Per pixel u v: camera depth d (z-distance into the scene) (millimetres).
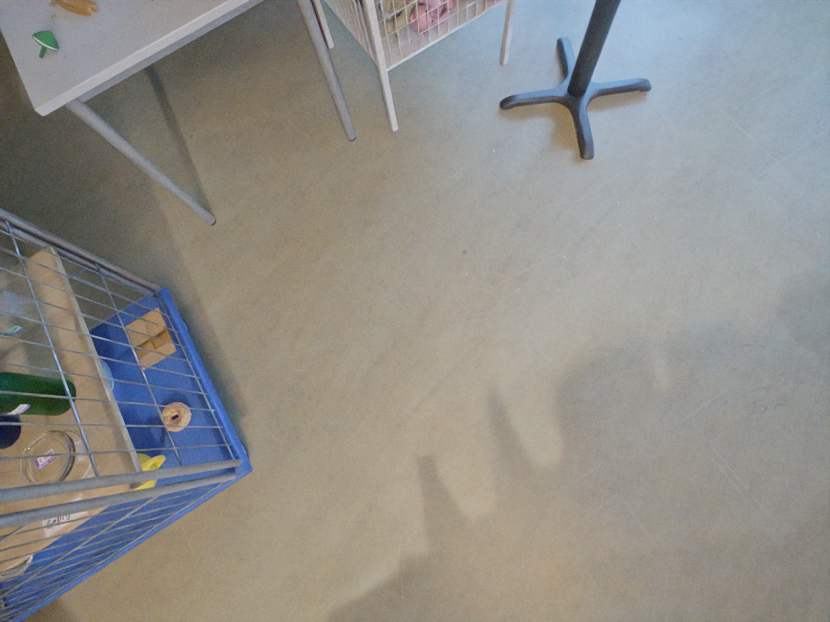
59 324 1024
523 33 1874
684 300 1490
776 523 1282
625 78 1761
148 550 1433
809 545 1259
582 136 1656
